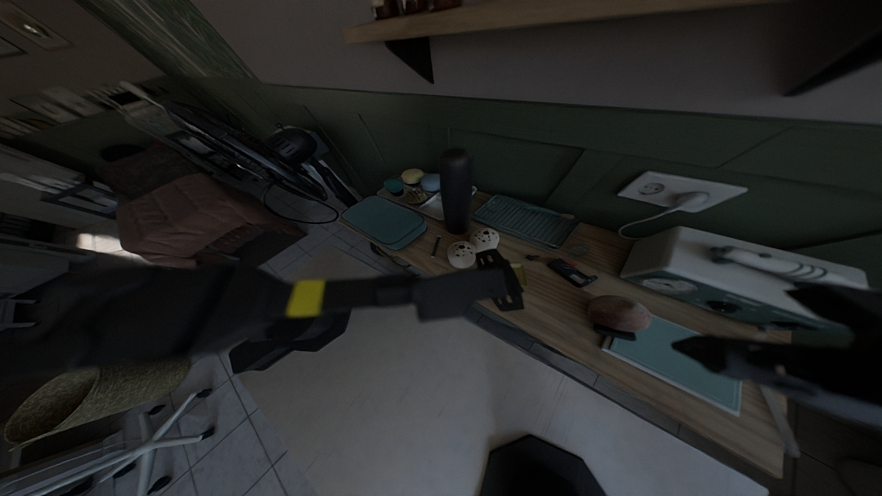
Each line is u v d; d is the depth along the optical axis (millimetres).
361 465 323
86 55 1819
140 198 1344
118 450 941
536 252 498
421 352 413
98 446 931
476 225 581
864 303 139
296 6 474
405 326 451
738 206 341
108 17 1537
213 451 907
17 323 1453
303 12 478
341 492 308
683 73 252
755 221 346
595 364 345
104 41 1836
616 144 354
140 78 2076
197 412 1012
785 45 203
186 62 1454
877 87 196
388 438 339
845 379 137
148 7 1030
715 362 165
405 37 287
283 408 386
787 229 332
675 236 361
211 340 132
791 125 239
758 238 366
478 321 1097
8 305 1529
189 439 882
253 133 2344
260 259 1621
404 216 549
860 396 130
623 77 284
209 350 131
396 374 395
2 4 1494
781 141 252
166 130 1912
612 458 292
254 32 642
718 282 303
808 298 160
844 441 688
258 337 327
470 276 198
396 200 702
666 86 269
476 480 297
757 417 283
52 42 1687
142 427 930
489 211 605
